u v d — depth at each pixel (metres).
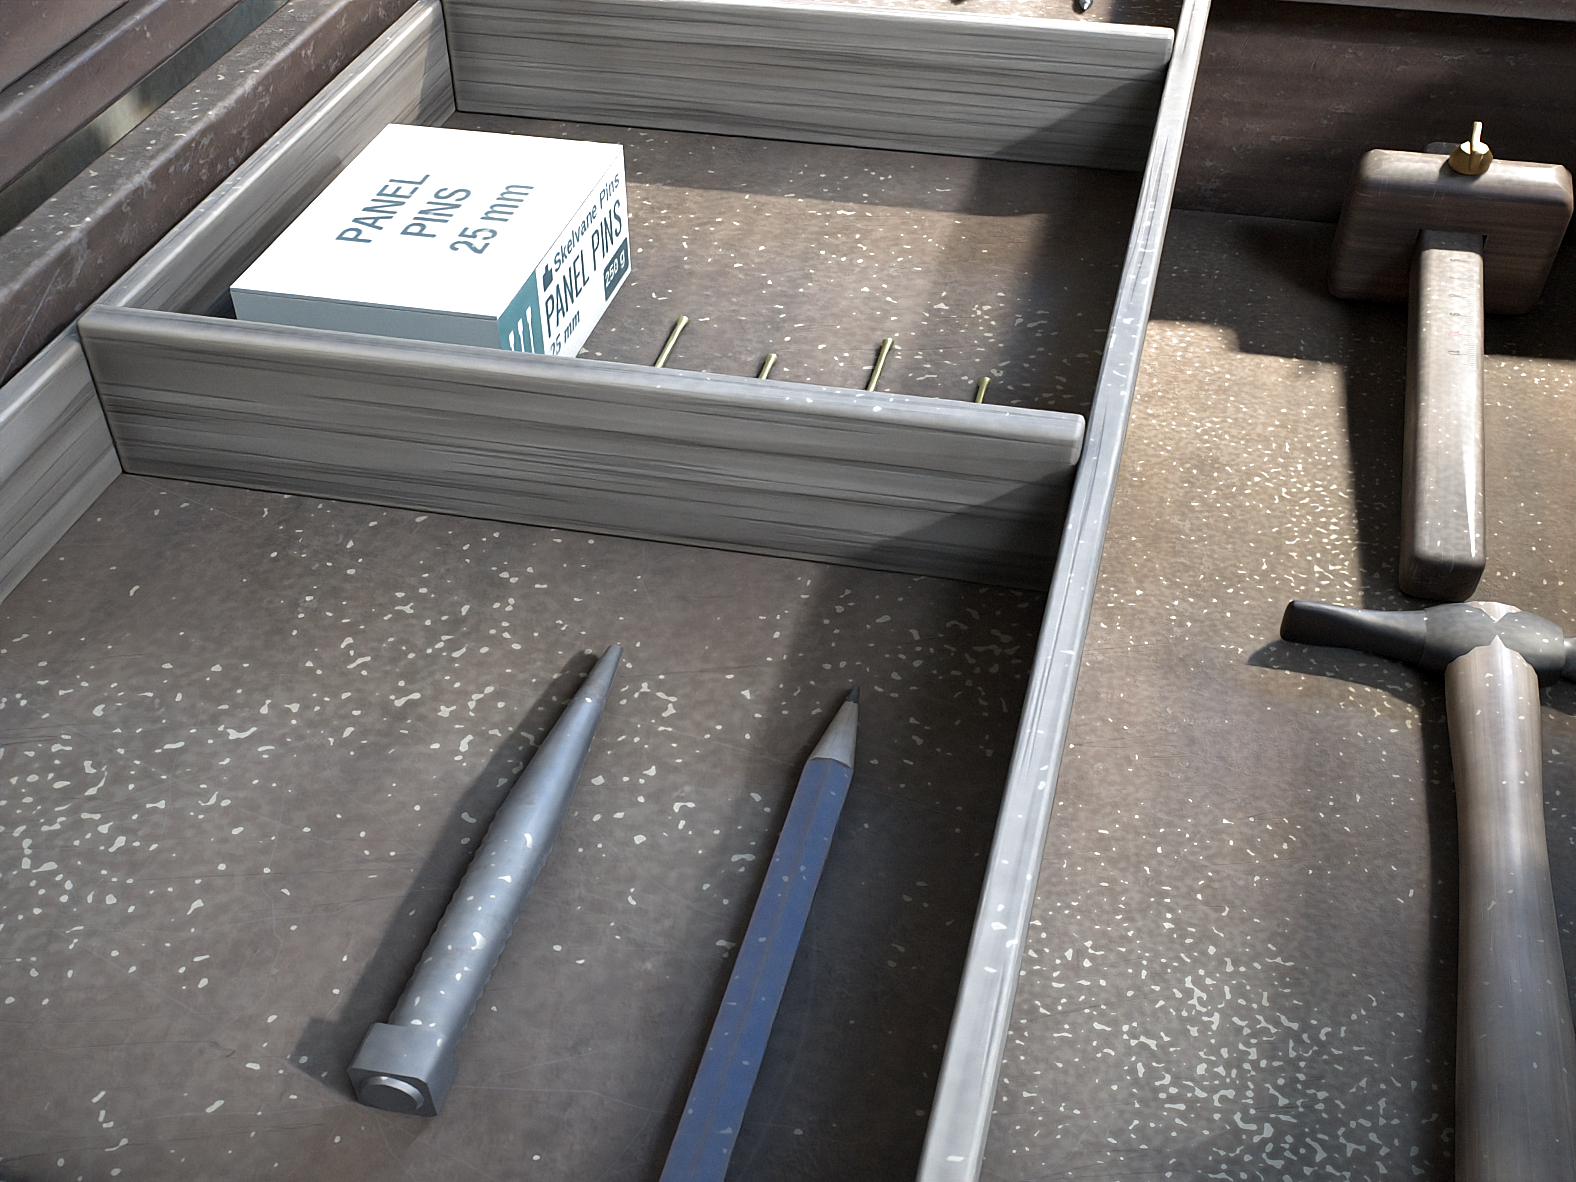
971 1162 0.211
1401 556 0.509
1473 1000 0.384
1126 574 0.516
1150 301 0.400
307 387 0.345
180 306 0.384
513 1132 0.252
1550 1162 0.349
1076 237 0.450
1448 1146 0.371
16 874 0.289
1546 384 0.591
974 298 0.427
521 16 0.482
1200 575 0.516
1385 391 0.588
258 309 0.367
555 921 0.281
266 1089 0.258
